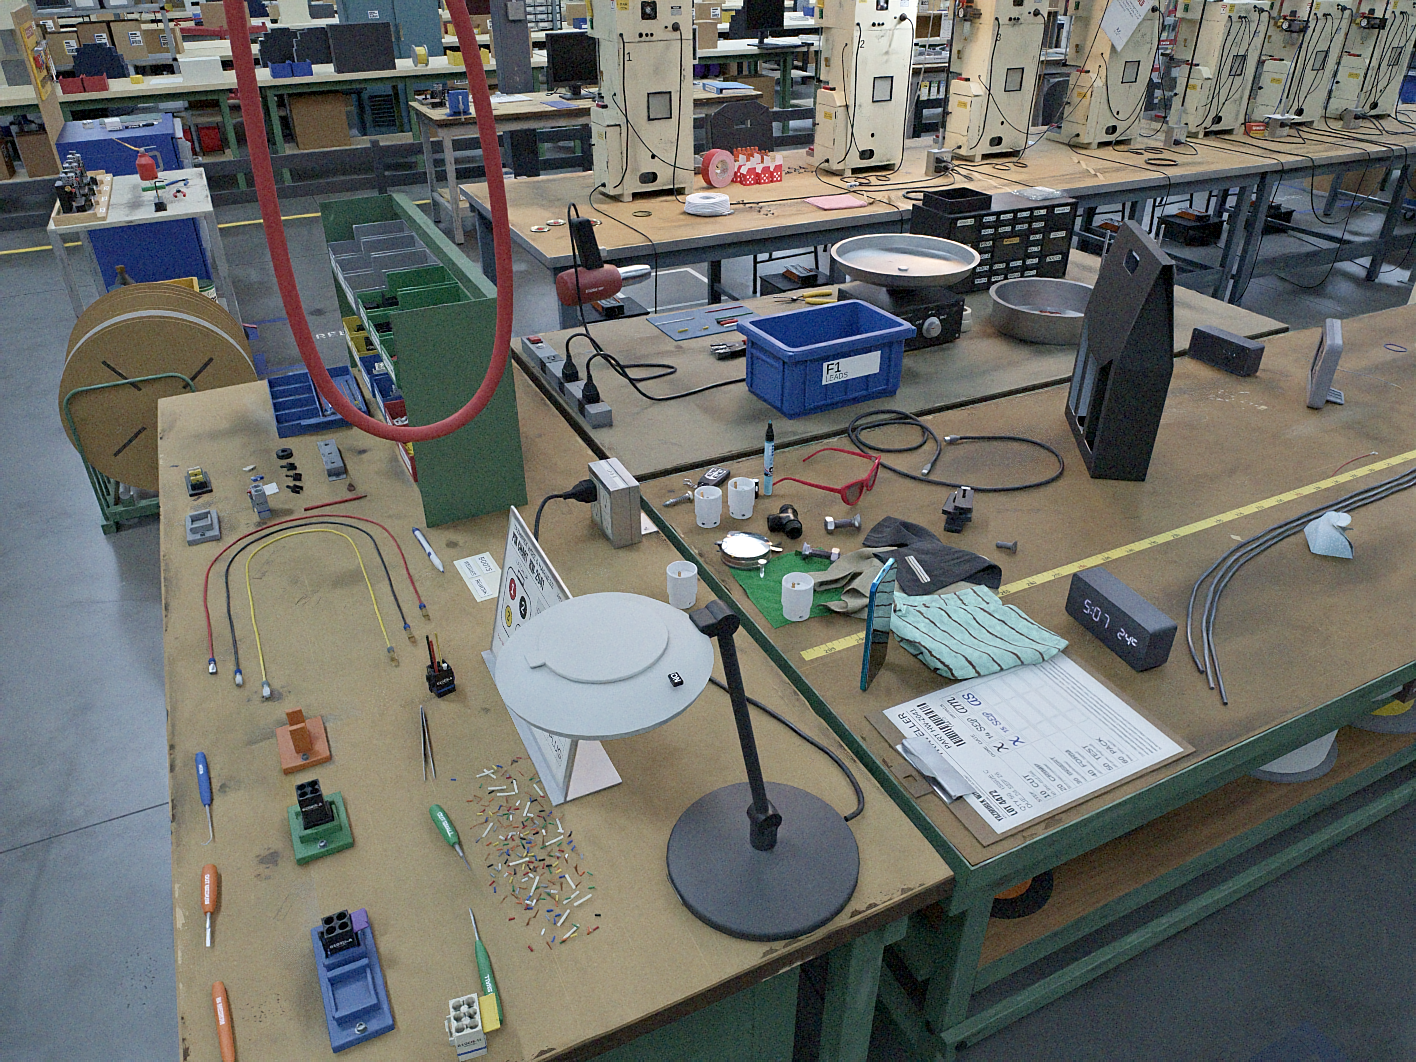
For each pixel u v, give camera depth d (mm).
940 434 1875
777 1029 1200
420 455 1525
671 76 3796
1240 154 4813
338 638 1346
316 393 2044
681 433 1882
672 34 3721
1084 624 1355
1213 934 1942
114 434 3163
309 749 1148
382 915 967
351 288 1832
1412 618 1372
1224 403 1995
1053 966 1887
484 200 3999
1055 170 4465
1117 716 1201
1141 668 1268
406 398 1472
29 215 6174
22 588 2986
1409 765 2329
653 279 5561
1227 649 1316
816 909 953
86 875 2073
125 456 3210
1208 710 1214
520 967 918
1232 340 2112
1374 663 1289
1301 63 5253
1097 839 1195
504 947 937
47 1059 1727
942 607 1331
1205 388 2059
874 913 973
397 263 1849
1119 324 1634
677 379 2105
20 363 4560
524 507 1647
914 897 991
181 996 891
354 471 1758
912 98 7111
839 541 1552
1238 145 5013
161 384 3156
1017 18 4345
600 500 1539
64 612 2880
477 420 1540
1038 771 1124
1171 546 1536
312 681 1269
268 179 941
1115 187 4272
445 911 971
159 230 4719
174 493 1693
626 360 2197
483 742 1174
